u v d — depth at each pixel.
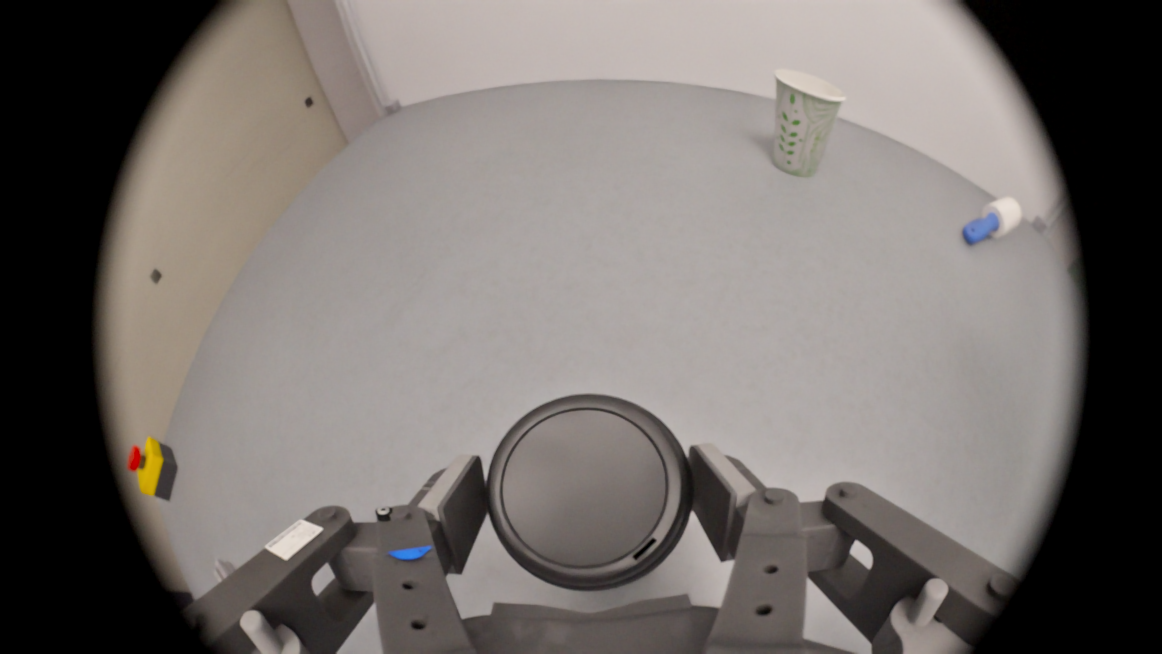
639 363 0.232
